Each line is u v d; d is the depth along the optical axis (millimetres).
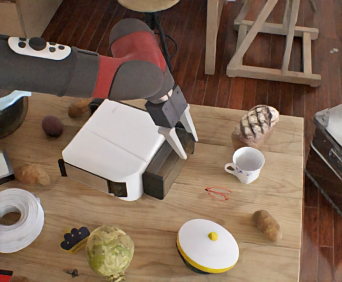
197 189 1425
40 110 1647
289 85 2835
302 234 2189
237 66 2852
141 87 934
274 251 1287
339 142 2073
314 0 3428
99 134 1415
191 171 1468
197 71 2923
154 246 1305
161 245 1307
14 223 1355
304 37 3046
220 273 1249
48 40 3155
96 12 3351
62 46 883
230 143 1538
